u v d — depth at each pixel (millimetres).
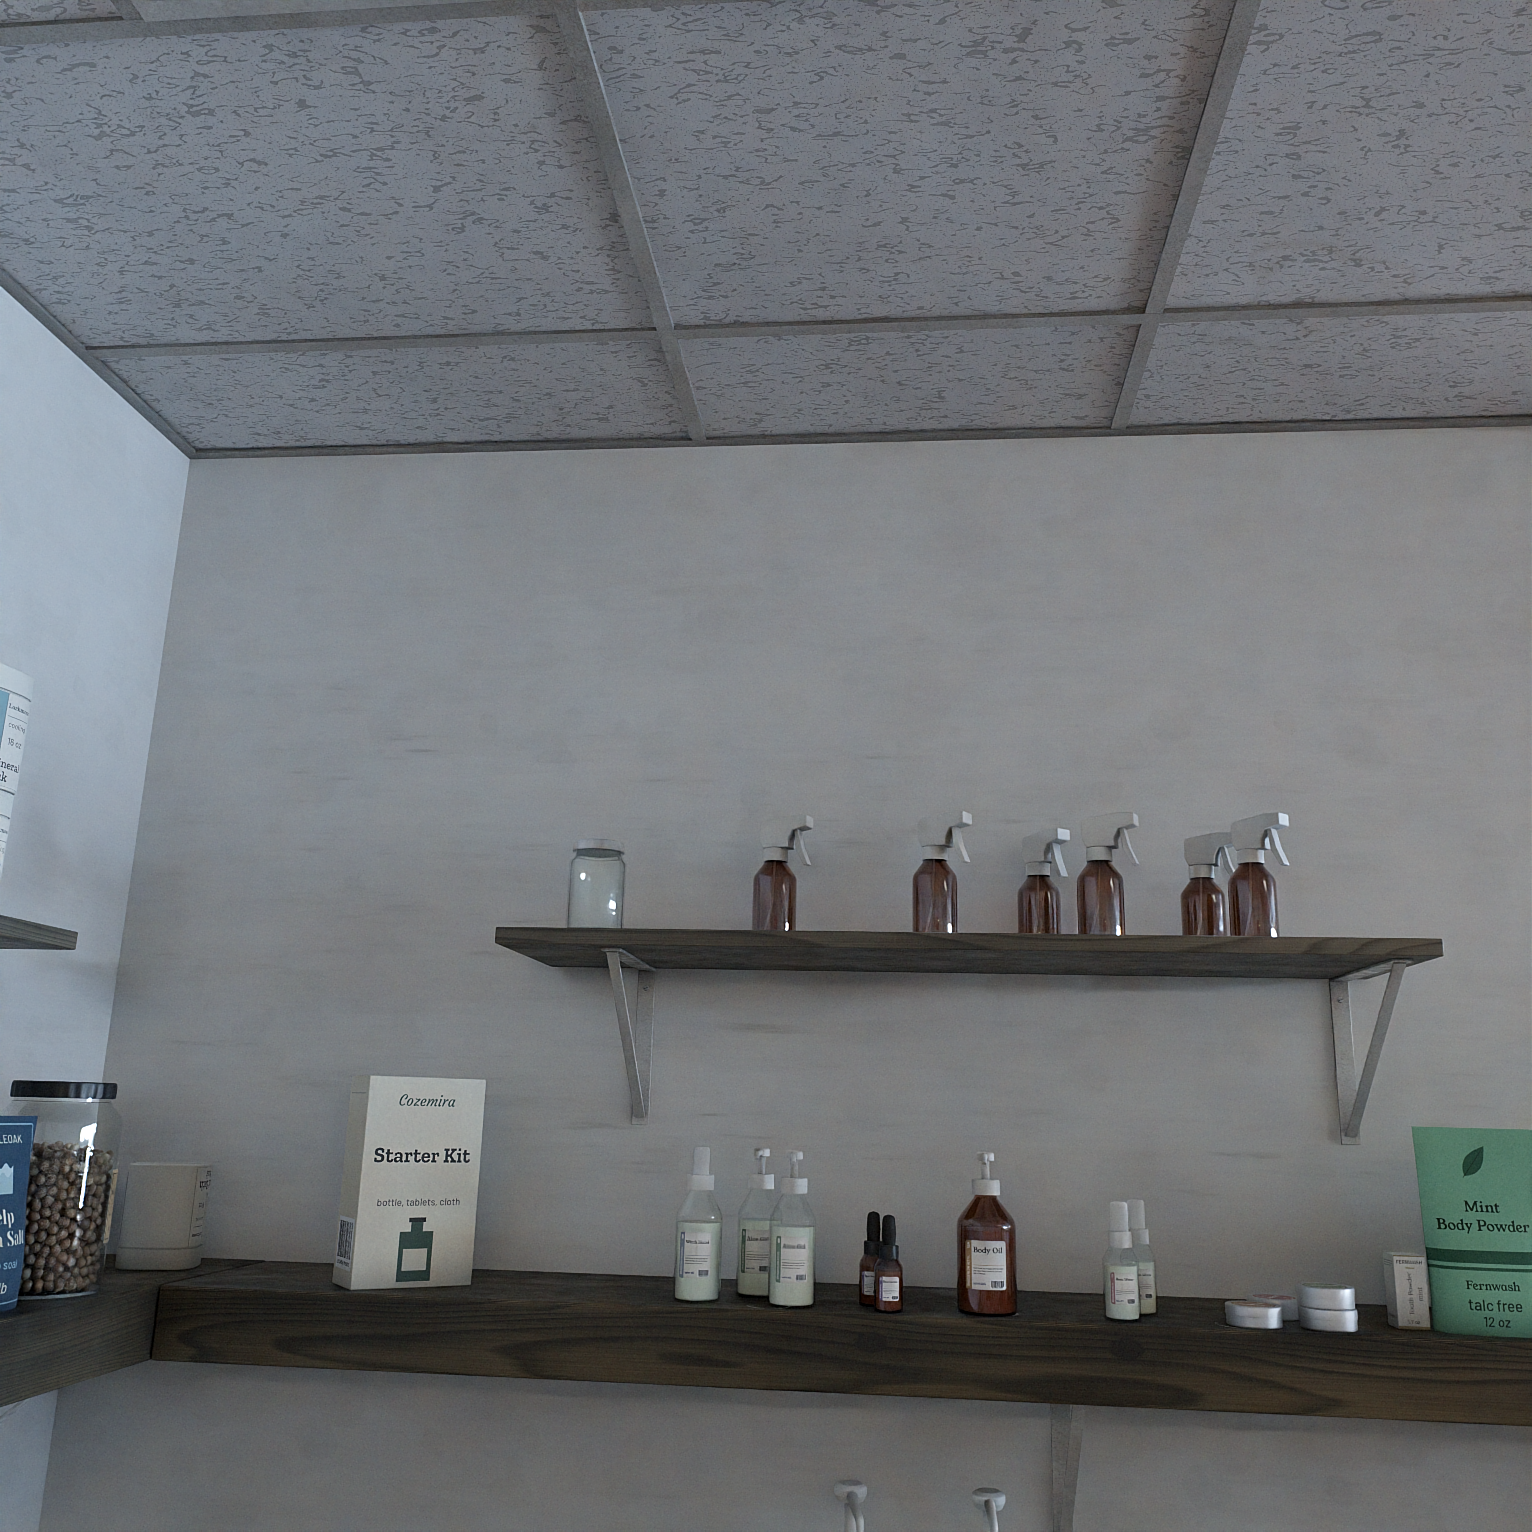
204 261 1838
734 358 2042
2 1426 1898
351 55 1469
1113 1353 1607
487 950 2121
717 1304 1696
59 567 2026
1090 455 2224
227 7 1398
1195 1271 1905
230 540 2346
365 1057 2099
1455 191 1638
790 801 2131
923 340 1981
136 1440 1993
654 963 2014
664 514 2275
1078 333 1953
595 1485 1915
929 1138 1985
